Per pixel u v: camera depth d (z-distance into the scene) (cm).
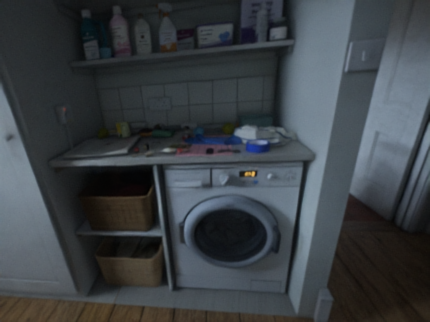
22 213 113.7
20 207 112.3
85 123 141.0
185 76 145.8
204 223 155.4
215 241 134.6
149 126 150.0
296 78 107.7
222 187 106.1
